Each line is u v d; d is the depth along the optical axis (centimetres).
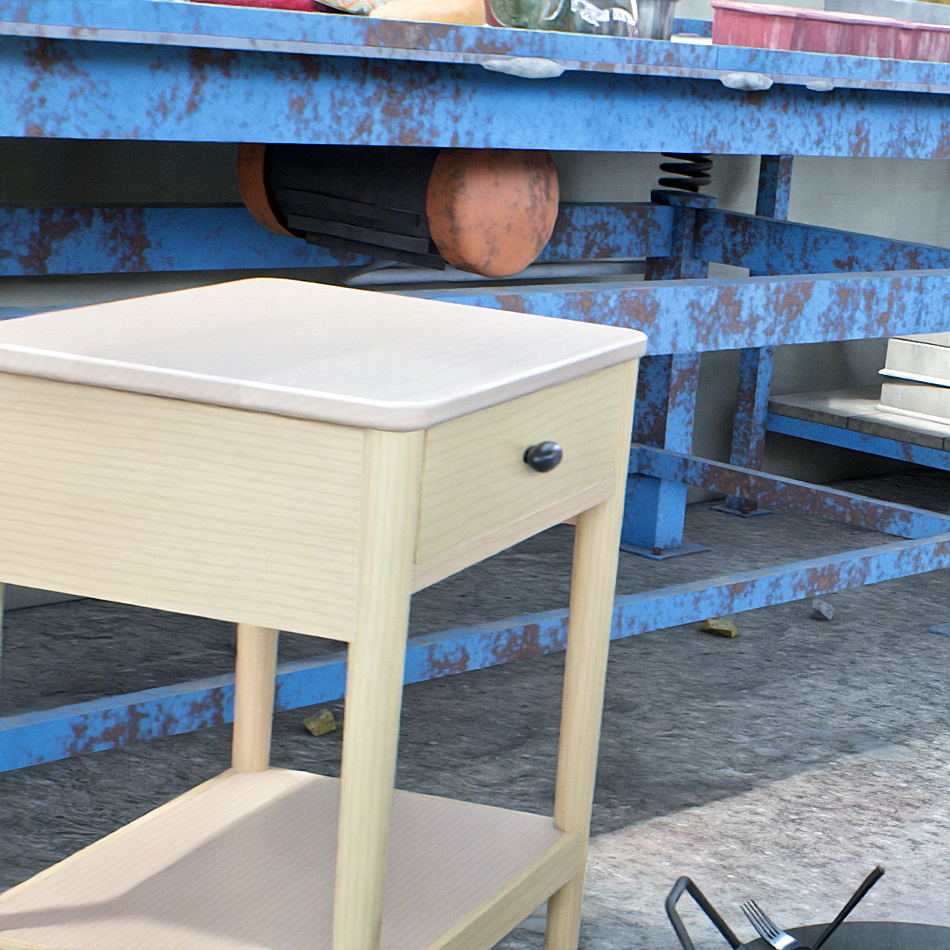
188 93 237.7
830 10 436.7
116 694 311.3
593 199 420.8
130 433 181.1
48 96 225.1
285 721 308.5
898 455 443.3
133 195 343.4
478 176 296.4
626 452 224.0
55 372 180.2
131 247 320.5
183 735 298.7
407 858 219.6
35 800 271.6
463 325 215.1
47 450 182.8
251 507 180.2
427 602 371.7
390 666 180.9
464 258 300.0
